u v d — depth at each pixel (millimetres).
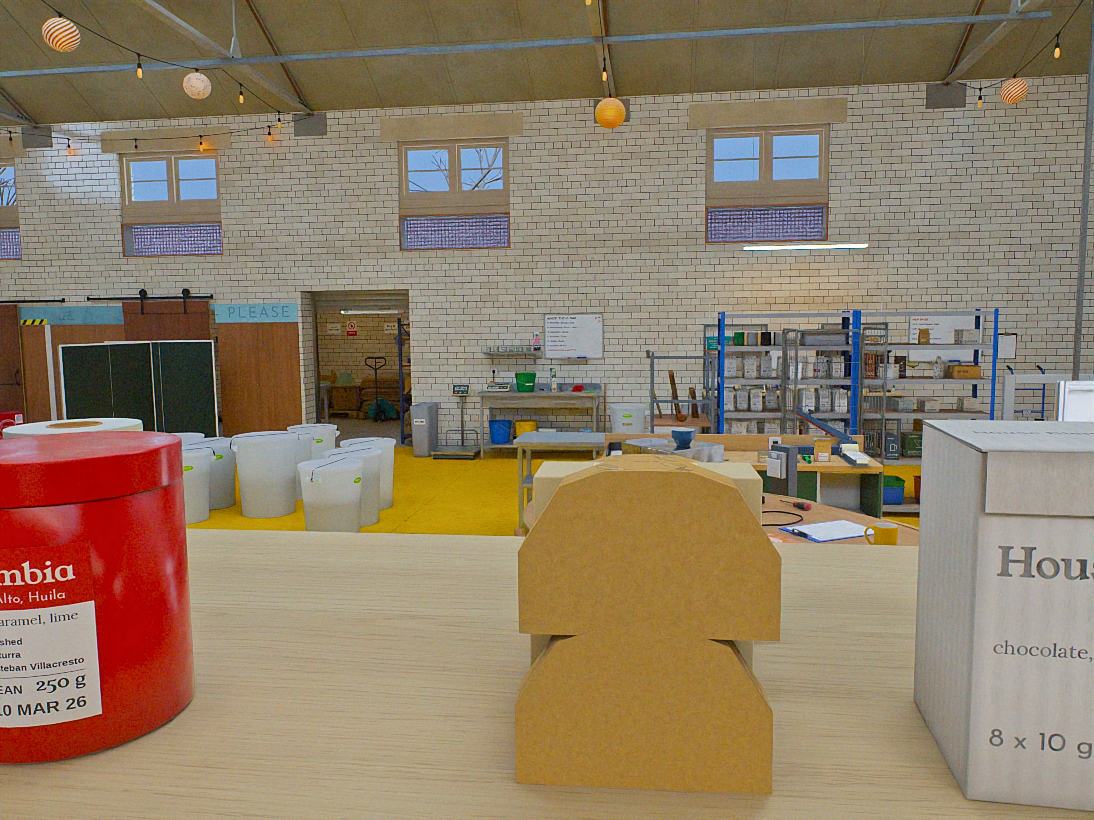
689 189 10848
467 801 315
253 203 11667
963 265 10493
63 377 9725
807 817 303
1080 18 9349
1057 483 292
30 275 12243
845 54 10001
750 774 318
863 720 375
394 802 315
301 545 681
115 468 350
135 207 11985
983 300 10504
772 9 9466
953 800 312
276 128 11510
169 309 11902
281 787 326
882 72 10226
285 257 11686
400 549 666
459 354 11493
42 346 12314
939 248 10511
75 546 342
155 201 11976
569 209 11084
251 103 11337
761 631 311
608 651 318
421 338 11542
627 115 10851
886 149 10474
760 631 311
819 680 417
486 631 488
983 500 300
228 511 8100
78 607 344
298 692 410
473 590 562
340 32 10118
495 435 10991
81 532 343
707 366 8416
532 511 3638
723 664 314
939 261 10527
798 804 311
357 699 402
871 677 420
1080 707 301
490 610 523
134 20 10123
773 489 4052
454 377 11537
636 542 313
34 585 337
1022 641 302
